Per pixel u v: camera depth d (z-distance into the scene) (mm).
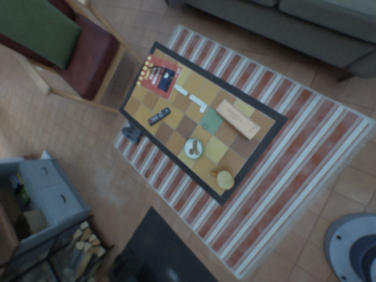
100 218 1367
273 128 520
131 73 1316
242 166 552
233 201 949
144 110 727
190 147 619
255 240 893
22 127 1955
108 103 1402
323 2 504
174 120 664
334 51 634
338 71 791
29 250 926
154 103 708
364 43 547
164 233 1117
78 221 1354
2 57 2273
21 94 2006
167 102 682
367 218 691
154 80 708
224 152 577
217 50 1037
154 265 1135
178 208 1086
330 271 764
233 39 1003
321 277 776
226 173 565
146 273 1157
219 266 964
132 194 1247
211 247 987
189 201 1057
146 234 1175
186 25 1139
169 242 1099
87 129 1491
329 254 737
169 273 1086
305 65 847
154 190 1171
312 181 807
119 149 1321
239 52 984
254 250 892
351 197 748
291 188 839
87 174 1459
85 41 907
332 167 780
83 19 946
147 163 1203
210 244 990
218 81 600
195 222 1034
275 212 862
